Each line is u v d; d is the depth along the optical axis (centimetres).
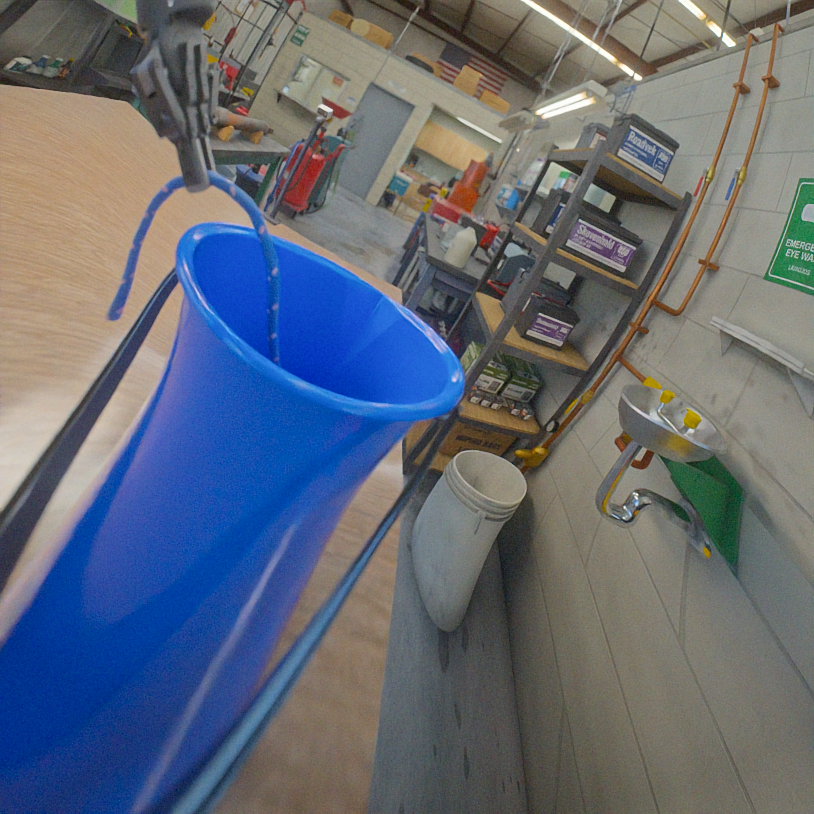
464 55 1192.4
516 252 228.9
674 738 68.8
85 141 74.9
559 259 145.7
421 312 318.6
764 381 71.7
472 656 94.2
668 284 138.7
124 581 19.6
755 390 72.4
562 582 91.1
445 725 86.3
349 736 25.6
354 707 26.2
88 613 19.6
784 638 60.2
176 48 24.1
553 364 142.7
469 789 84.4
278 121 817.8
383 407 21.8
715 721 65.0
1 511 22.4
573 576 89.0
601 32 726.2
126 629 19.4
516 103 1217.6
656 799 70.1
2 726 19.6
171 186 26.3
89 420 24.9
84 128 80.2
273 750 24.3
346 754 25.3
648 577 75.1
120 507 20.6
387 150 849.0
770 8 401.7
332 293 44.1
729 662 64.2
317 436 21.0
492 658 96.1
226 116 178.5
